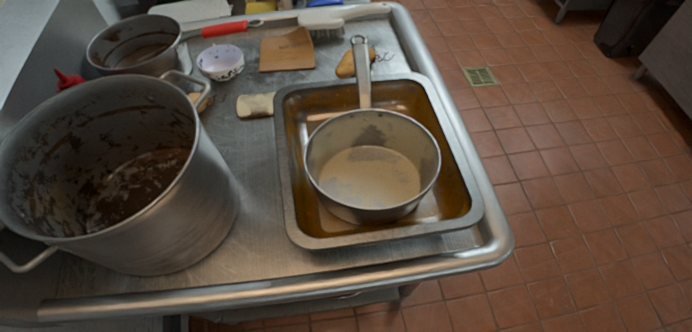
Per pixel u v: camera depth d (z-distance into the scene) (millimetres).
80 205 590
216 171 517
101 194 631
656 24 1895
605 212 1547
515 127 1825
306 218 550
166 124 615
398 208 477
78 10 715
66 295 528
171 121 603
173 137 652
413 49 813
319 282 520
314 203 579
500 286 1371
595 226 1508
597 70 2083
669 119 1866
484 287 1372
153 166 666
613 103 1928
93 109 543
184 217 459
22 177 466
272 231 600
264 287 515
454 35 2243
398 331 1281
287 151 561
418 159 589
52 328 579
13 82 514
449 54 2137
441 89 738
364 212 478
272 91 780
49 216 497
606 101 1935
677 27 1650
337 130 579
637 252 1434
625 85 2014
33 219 450
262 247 584
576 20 2379
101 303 493
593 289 1350
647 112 1894
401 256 577
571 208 1560
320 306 1098
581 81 2023
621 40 2002
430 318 1307
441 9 2406
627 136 1795
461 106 1900
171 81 764
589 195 1597
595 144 1765
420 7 2415
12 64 528
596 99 1943
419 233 485
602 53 2179
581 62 2121
